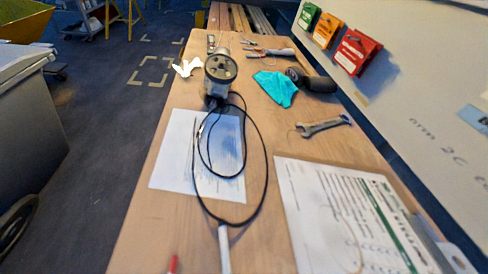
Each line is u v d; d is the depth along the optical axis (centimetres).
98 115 113.2
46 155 77.1
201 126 42.3
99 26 204.6
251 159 36.4
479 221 24.2
